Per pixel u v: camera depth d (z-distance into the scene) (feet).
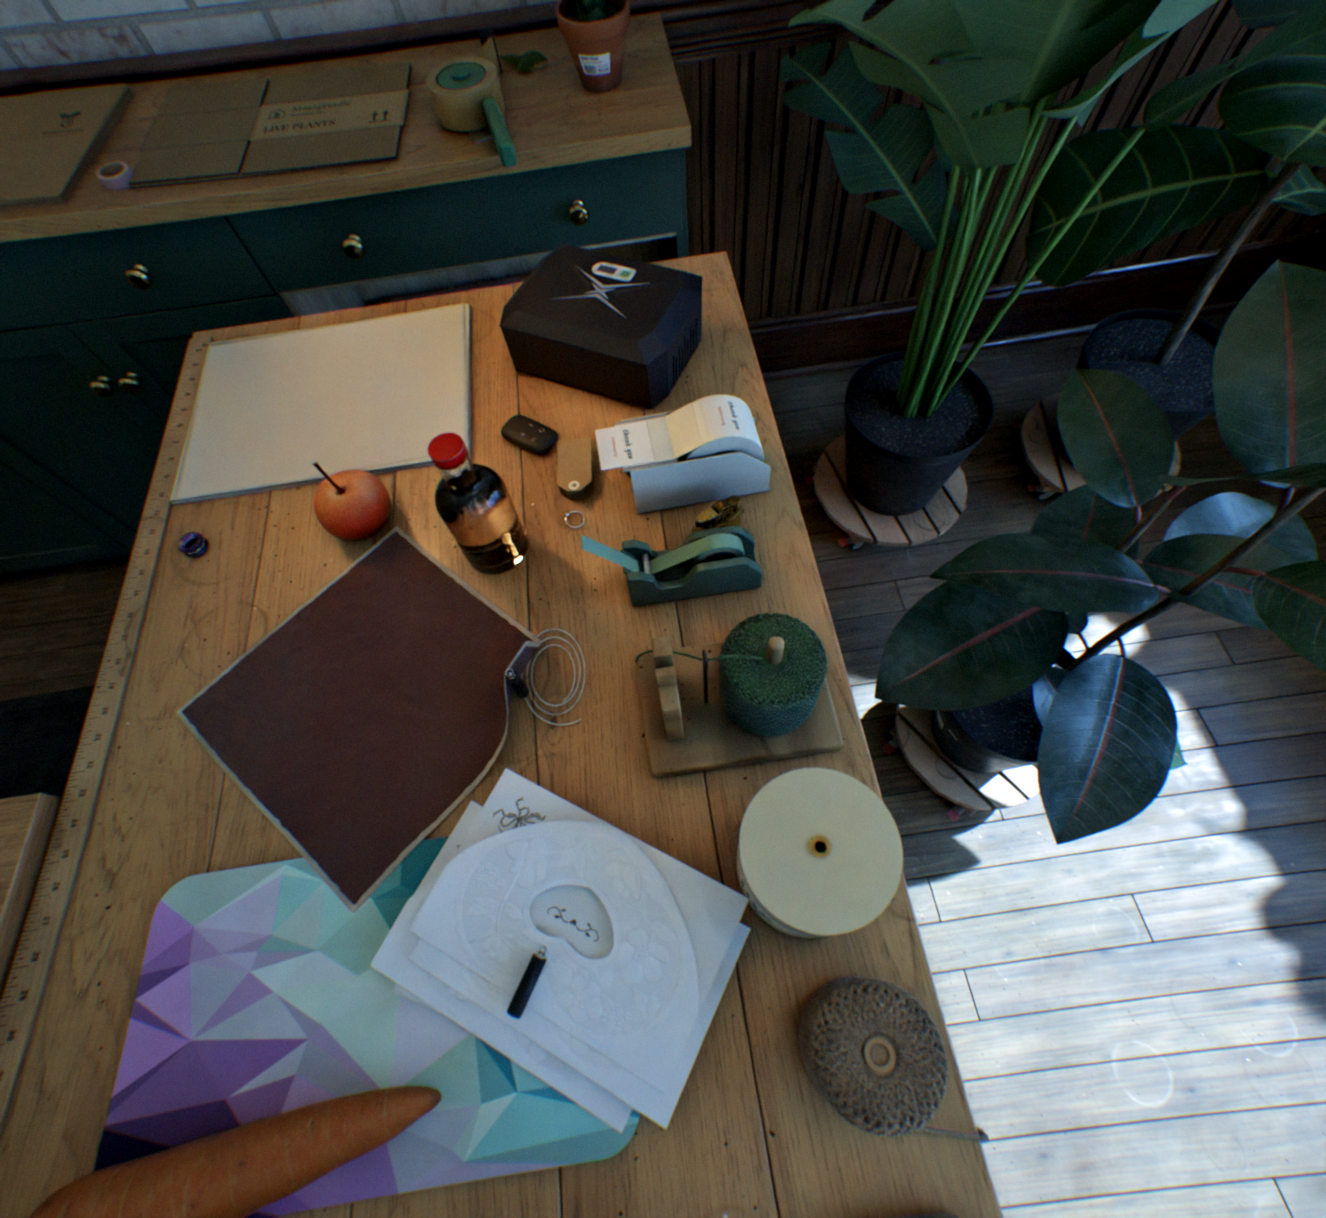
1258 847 4.402
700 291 2.453
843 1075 1.354
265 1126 1.468
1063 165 4.210
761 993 1.636
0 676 5.601
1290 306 2.196
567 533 2.283
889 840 1.477
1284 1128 3.780
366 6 3.809
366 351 2.727
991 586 2.547
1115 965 4.153
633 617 2.123
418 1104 1.506
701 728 1.885
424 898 1.726
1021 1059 3.971
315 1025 1.657
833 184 4.992
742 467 2.164
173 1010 1.695
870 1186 1.462
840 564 5.551
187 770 1.991
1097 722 2.990
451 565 2.257
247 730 2.030
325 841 1.859
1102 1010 4.055
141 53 3.878
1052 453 5.547
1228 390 2.205
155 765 2.005
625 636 2.095
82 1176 1.468
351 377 2.664
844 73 3.851
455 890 1.706
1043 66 2.775
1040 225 4.357
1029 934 4.256
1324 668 2.079
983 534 5.591
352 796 1.919
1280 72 2.974
